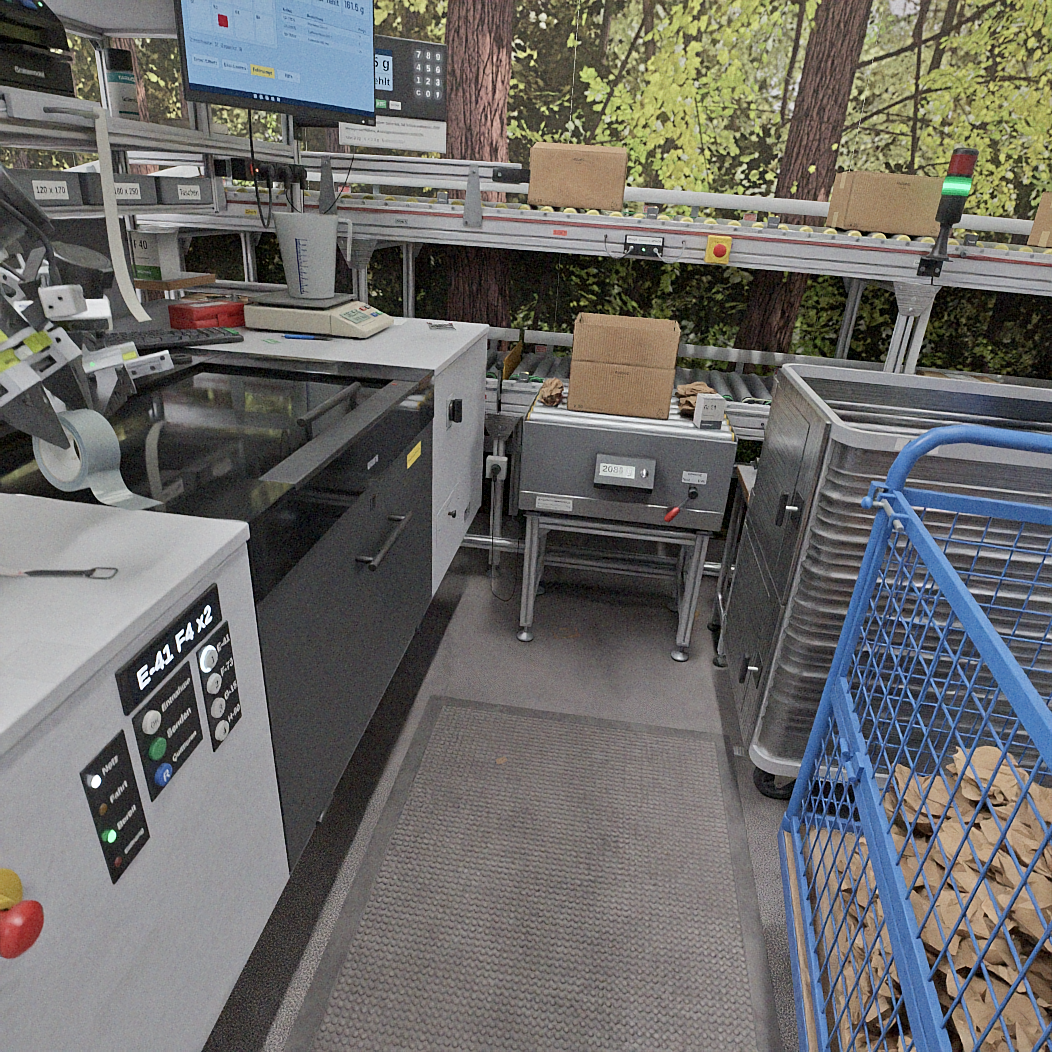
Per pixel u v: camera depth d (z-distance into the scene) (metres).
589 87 2.575
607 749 1.950
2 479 0.897
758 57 2.466
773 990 1.367
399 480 1.439
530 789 1.799
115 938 0.659
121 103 1.759
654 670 2.311
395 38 1.839
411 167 2.223
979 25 2.336
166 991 0.758
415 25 2.564
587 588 2.773
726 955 1.418
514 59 2.569
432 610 2.556
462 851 1.614
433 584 1.857
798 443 1.557
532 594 2.339
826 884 1.109
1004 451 1.294
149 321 1.925
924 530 0.936
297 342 1.779
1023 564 1.390
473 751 1.906
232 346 1.693
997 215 2.566
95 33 1.994
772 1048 1.261
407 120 1.936
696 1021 1.297
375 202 2.288
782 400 1.749
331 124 2.022
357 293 2.377
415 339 1.906
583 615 2.591
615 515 2.149
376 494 1.302
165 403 1.281
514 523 3.250
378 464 1.283
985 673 1.501
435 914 1.466
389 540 1.285
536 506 2.171
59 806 0.568
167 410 1.243
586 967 1.379
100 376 0.757
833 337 2.824
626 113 2.595
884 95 2.460
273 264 3.001
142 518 0.820
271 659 0.938
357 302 2.018
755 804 1.809
